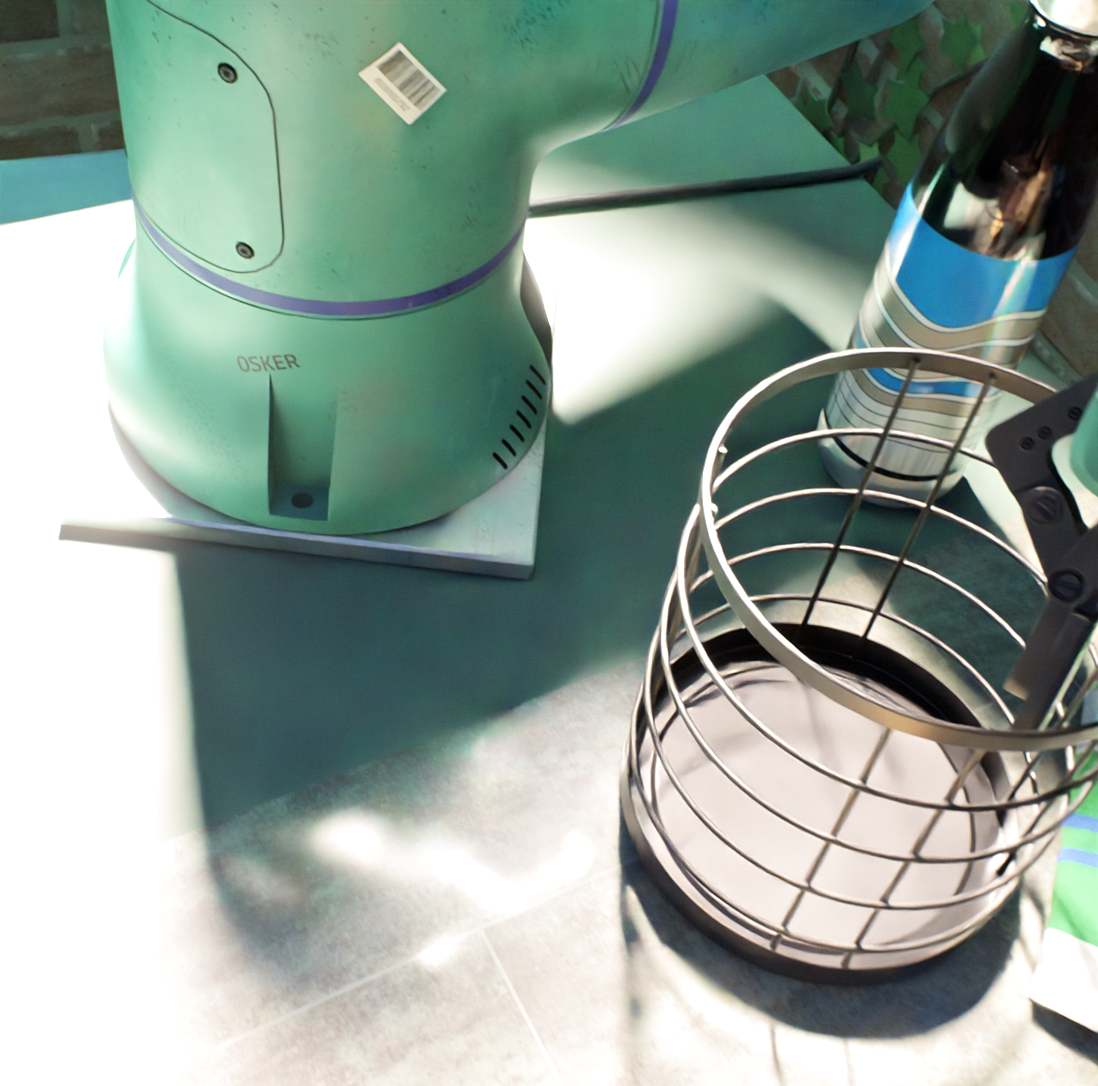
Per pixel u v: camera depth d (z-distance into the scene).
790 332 0.779
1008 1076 0.542
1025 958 0.571
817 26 0.615
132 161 0.575
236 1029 0.520
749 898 0.565
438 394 0.618
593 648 0.639
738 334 0.773
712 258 0.808
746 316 0.782
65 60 1.311
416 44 0.492
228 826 0.566
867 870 0.578
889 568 0.683
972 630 0.666
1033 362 0.785
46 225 0.762
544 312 0.687
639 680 0.629
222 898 0.548
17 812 0.563
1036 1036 0.553
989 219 0.577
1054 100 0.548
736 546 0.684
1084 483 0.411
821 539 0.693
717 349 0.764
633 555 0.674
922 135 1.402
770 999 0.549
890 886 0.492
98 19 1.295
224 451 0.617
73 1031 0.514
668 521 0.689
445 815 0.579
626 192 0.823
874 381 0.654
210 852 0.559
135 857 0.554
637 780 0.554
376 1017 0.528
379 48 0.489
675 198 0.836
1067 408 0.420
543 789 0.591
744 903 0.564
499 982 0.540
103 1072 0.507
